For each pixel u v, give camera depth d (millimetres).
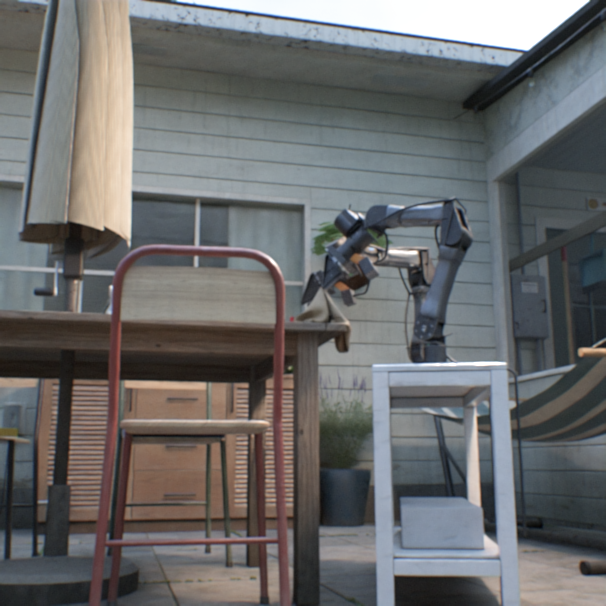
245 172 5042
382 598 1775
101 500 1583
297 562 1984
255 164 5071
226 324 2024
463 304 5237
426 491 4906
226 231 7154
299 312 5099
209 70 5107
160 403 4169
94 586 1528
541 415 3059
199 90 5080
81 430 4052
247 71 5122
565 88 4537
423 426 4986
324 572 2564
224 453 2794
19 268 4614
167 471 4106
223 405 4250
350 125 5302
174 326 2016
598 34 4239
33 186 2336
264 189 5050
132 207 6474
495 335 5240
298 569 1978
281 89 5229
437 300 2023
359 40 4878
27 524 4298
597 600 2027
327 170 5190
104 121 2388
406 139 5388
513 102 5148
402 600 2039
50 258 7074
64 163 2286
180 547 3334
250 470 2750
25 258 4755
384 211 2162
